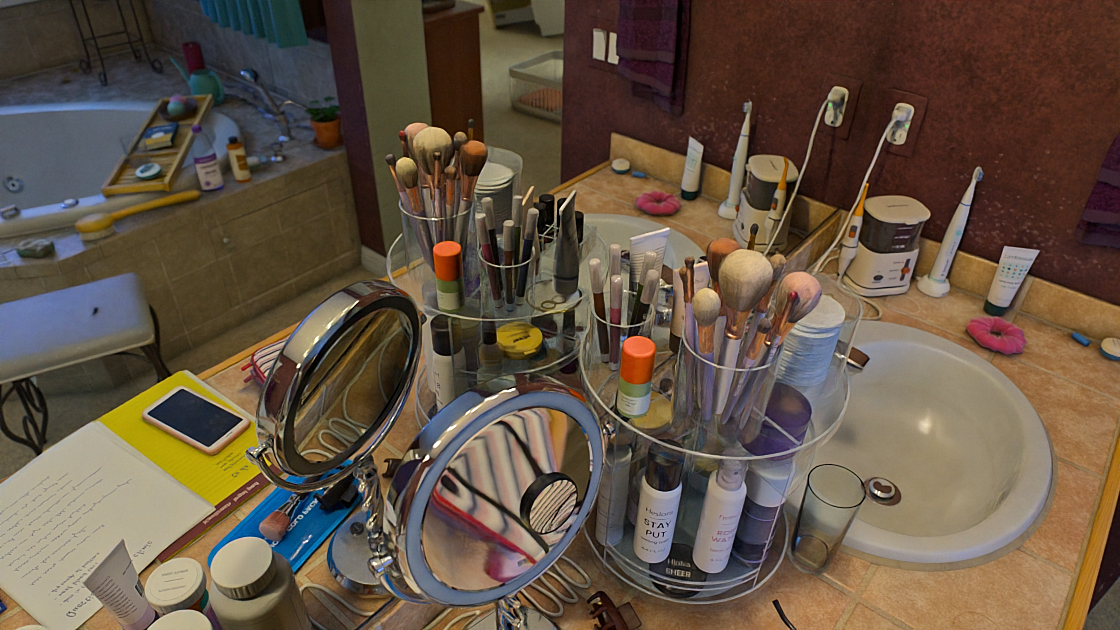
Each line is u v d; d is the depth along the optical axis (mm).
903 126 1318
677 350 769
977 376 1172
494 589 622
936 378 1223
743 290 588
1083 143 1151
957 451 1184
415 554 549
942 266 1336
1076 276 1246
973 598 851
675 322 750
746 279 583
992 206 1287
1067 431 1078
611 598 847
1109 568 1440
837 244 1510
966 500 1105
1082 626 821
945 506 1114
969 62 1208
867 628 819
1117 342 1214
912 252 1308
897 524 1095
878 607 843
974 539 899
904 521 1099
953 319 1304
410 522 536
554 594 850
